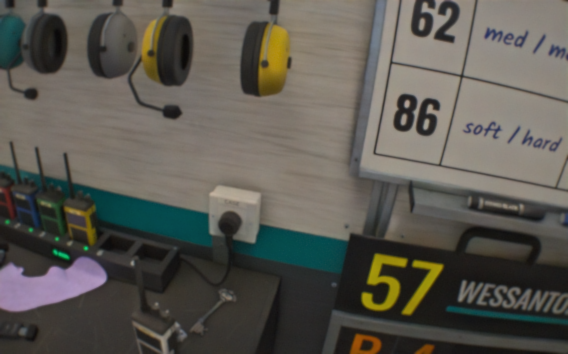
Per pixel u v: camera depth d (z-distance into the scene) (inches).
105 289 27.83
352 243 26.97
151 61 20.41
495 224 21.84
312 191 27.55
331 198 27.48
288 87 24.64
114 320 25.44
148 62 20.52
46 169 32.16
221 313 27.32
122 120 28.21
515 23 19.25
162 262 28.31
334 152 25.94
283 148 26.56
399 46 21.42
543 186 22.96
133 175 30.21
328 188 27.19
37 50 21.50
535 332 27.39
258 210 28.13
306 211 28.36
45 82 28.18
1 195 29.34
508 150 22.55
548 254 25.79
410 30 20.89
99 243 29.21
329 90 24.19
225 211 27.54
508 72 20.56
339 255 29.48
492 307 27.08
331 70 23.62
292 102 25.03
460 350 29.64
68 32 25.88
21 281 26.80
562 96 20.28
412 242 27.71
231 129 26.73
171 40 19.88
